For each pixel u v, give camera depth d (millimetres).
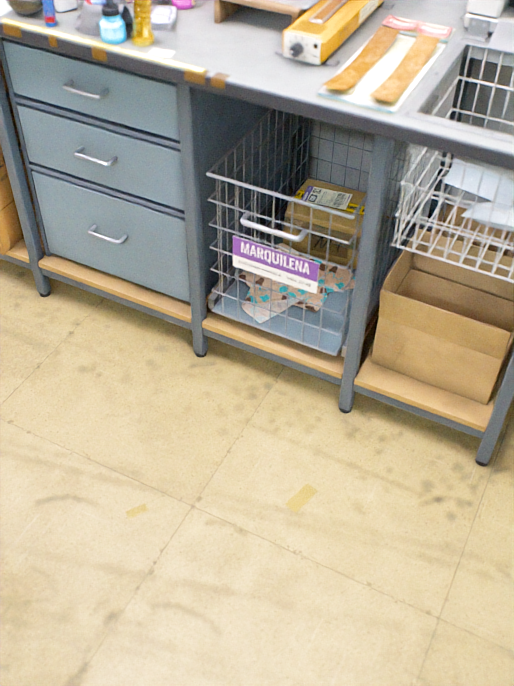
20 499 1831
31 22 1675
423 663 1572
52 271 2226
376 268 2157
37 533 1768
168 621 1626
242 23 1686
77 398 2054
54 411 2021
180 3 1719
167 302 2116
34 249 2199
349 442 1963
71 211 2069
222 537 1767
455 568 1721
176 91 1655
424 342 1838
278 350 1993
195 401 2052
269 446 1951
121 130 1801
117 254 2095
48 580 1687
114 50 1585
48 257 2245
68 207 2064
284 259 1787
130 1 1753
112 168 1893
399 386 1912
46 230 2171
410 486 1872
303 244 2157
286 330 1951
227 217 1913
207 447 1946
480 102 2099
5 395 2057
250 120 2002
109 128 1814
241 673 1552
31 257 2228
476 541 1769
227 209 1897
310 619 1633
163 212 1920
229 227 2110
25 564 1713
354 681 1544
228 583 1688
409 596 1673
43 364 2138
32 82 1832
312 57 1531
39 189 2071
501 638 1610
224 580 1693
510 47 1595
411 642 1601
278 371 2132
